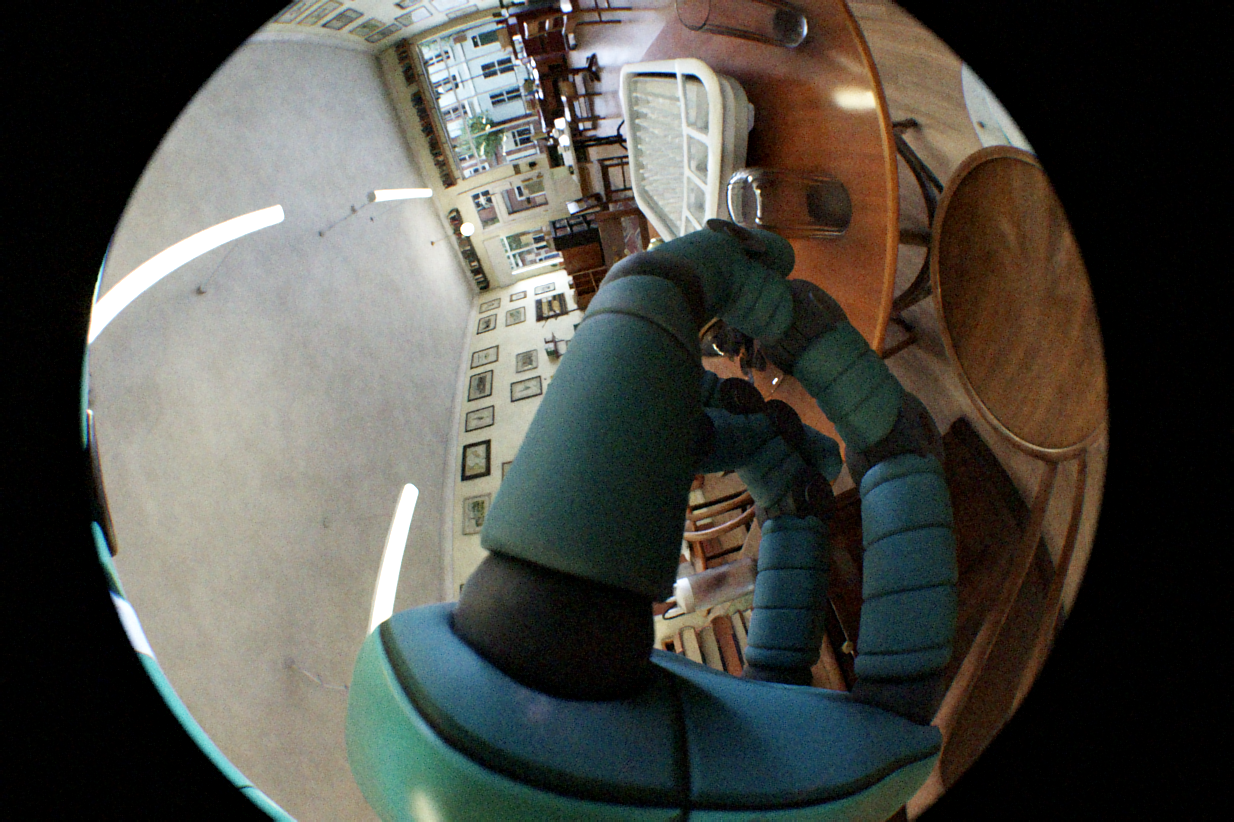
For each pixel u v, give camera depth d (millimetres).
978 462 367
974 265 159
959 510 327
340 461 2385
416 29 1822
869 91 71
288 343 1874
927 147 243
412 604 2737
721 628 380
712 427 75
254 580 1063
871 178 129
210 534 818
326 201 2214
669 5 622
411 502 2020
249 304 1379
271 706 592
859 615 311
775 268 68
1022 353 113
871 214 149
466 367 5964
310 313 2168
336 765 678
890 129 83
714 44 171
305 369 2085
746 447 76
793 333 54
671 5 612
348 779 647
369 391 3058
